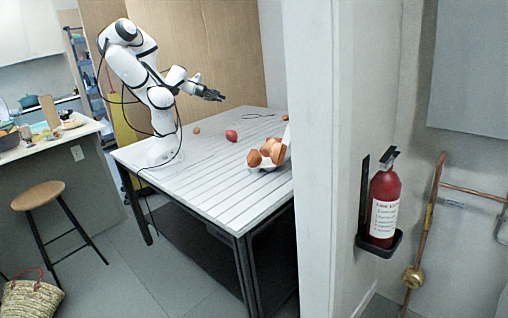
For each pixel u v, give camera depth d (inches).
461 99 29.23
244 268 37.04
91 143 78.08
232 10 85.75
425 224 38.30
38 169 68.77
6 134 61.39
